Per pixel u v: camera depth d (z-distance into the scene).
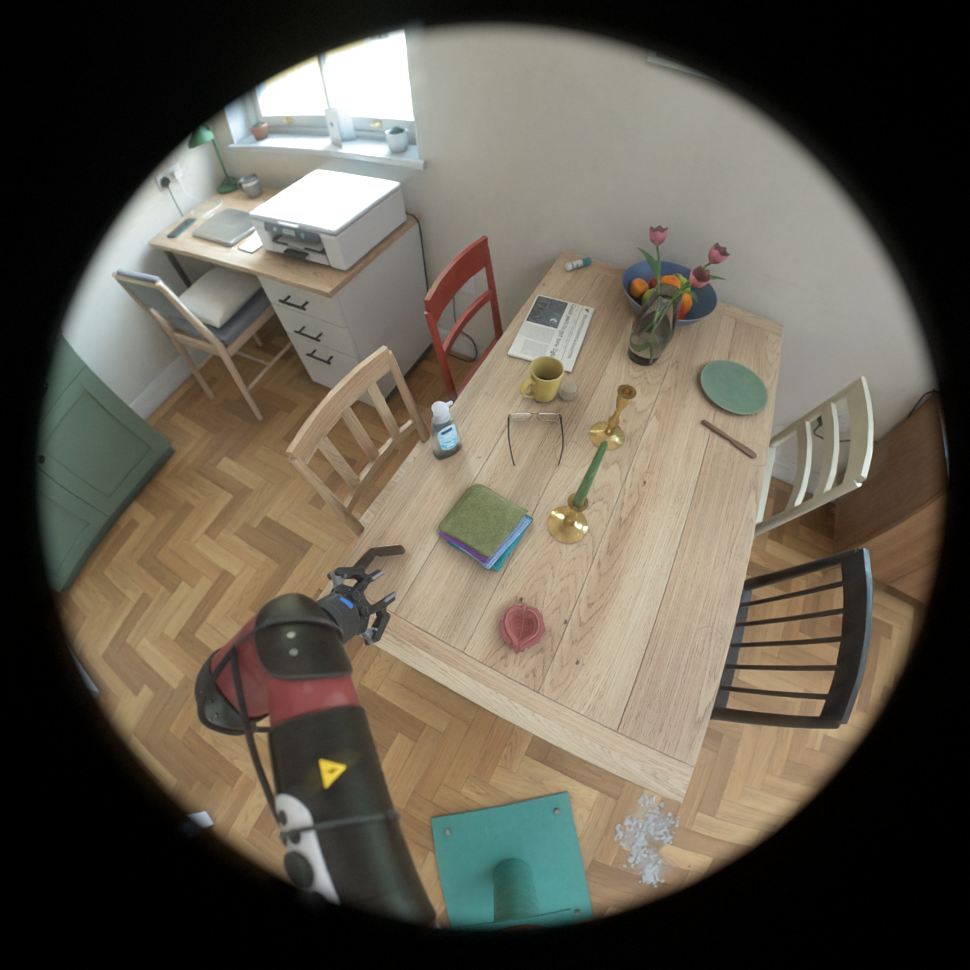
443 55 1.009
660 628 0.772
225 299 1.562
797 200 0.927
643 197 1.142
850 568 0.760
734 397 1.048
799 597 1.514
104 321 1.560
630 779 0.645
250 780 1.210
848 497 1.427
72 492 1.376
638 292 1.186
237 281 1.617
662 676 0.729
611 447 0.973
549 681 0.729
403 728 1.314
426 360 2.139
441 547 0.856
